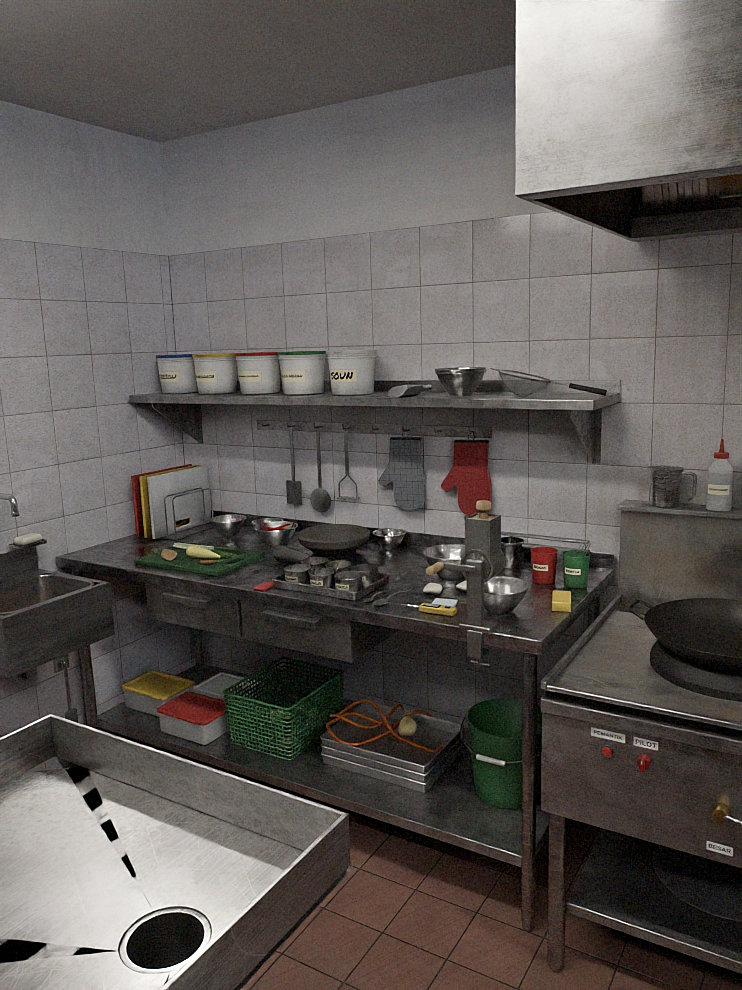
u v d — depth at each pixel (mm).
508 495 2714
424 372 2797
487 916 2249
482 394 2568
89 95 2617
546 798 1935
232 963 484
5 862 616
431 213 2680
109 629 2699
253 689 2945
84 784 724
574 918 2228
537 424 2614
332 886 583
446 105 2585
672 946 1894
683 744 1733
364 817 2734
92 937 535
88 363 3014
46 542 2795
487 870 2441
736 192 2120
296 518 3218
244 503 3351
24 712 2883
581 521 2595
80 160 2923
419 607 2196
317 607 2317
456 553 2583
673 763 1753
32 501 2848
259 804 635
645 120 1376
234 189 3089
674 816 1773
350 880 2416
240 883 584
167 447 3398
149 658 3397
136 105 2740
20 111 2703
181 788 683
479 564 2001
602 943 2134
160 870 601
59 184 2854
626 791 1823
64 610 2534
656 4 1335
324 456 3089
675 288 2320
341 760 2621
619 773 1824
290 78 2513
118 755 721
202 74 2451
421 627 2140
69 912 559
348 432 3006
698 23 1308
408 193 2710
